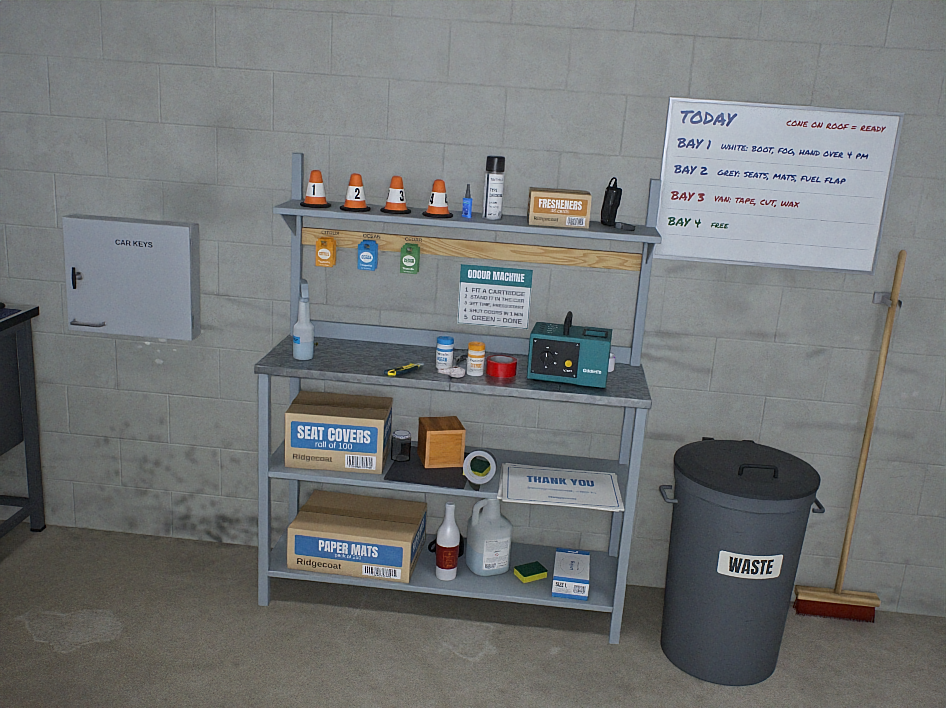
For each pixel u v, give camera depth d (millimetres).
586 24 3110
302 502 3684
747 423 3432
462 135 3244
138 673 2929
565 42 3131
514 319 3398
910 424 3377
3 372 3469
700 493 2928
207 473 3688
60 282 3529
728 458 3034
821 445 3428
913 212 3177
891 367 3327
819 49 3066
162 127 3333
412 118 3244
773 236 3227
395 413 3547
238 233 3413
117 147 3368
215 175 3363
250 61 3242
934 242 3197
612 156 3219
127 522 3781
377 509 3468
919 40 3030
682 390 3421
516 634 3271
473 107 3216
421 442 3352
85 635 3103
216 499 3716
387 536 3269
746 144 3153
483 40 3153
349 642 3161
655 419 3460
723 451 3095
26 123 3374
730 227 3232
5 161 3419
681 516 3036
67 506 3787
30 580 3405
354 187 3115
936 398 3343
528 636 3264
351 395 3401
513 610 3420
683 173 3197
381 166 3300
